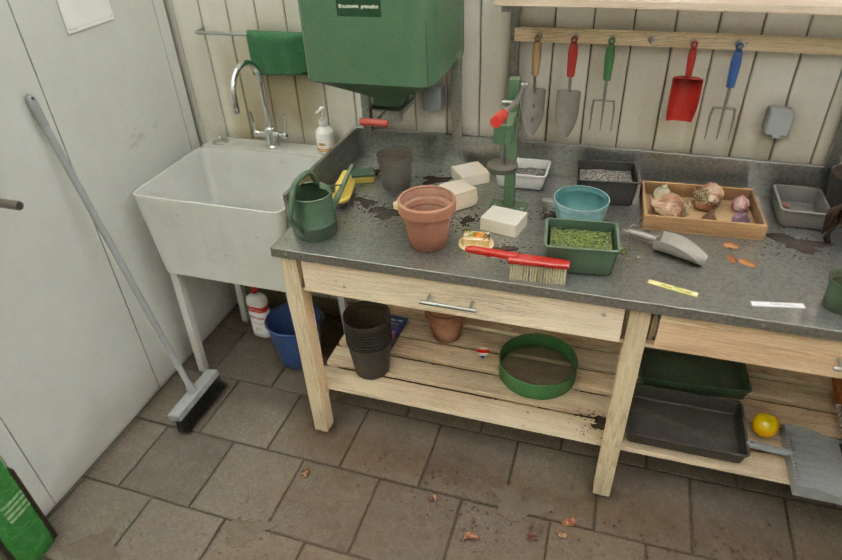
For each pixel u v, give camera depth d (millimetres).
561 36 1880
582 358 2305
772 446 1866
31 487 2013
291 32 2144
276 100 2384
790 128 1875
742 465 1880
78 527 2048
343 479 2167
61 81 1900
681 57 1858
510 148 1862
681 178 2033
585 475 2137
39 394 1993
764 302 1528
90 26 1968
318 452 2270
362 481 2157
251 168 2431
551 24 1920
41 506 2064
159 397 2538
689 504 2028
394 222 1941
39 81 1828
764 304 1522
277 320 2671
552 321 1693
